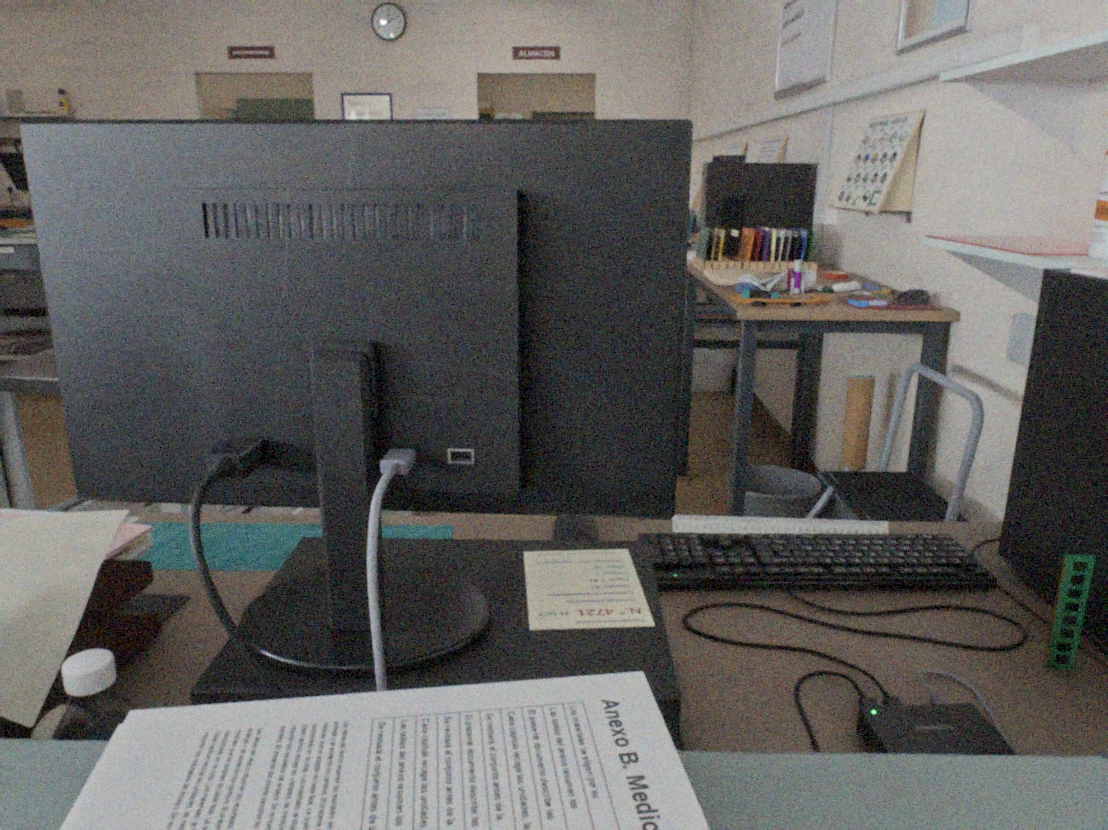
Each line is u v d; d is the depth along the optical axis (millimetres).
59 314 664
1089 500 930
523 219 619
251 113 10137
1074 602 866
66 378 678
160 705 820
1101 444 910
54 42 7266
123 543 853
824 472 2762
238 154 620
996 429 2032
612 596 747
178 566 1108
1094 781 452
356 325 622
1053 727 793
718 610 1006
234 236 611
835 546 1127
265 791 408
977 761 468
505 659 650
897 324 2266
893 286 2685
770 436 4116
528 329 641
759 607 1009
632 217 613
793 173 3486
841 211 3204
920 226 2483
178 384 673
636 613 718
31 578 776
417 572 763
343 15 7170
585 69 7254
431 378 629
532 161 607
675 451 660
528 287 632
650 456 661
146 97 7376
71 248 649
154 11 7186
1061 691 849
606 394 650
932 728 748
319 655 631
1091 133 1670
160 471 694
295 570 793
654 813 395
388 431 643
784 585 1045
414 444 645
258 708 471
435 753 436
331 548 644
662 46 7193
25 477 2255
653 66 7238
